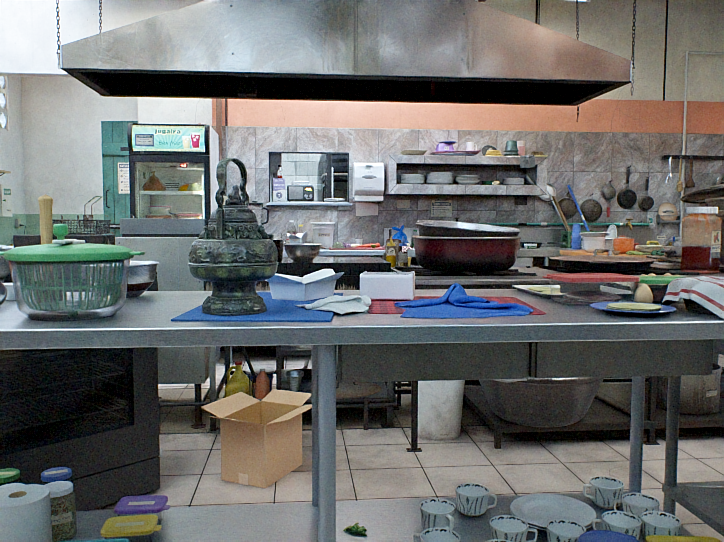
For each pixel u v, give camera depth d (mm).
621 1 6065
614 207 6143
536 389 3140
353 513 2070
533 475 2976
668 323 1457
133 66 3582
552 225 6100
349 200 5909
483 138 5980
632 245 4824
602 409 3603
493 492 2787
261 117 5791
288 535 1923
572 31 6043
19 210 8340
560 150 6055
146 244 3532
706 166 6196
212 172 5306
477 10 3731
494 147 5980
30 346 1334
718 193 4220
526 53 3775
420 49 3718
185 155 5108
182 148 5100
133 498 2024
